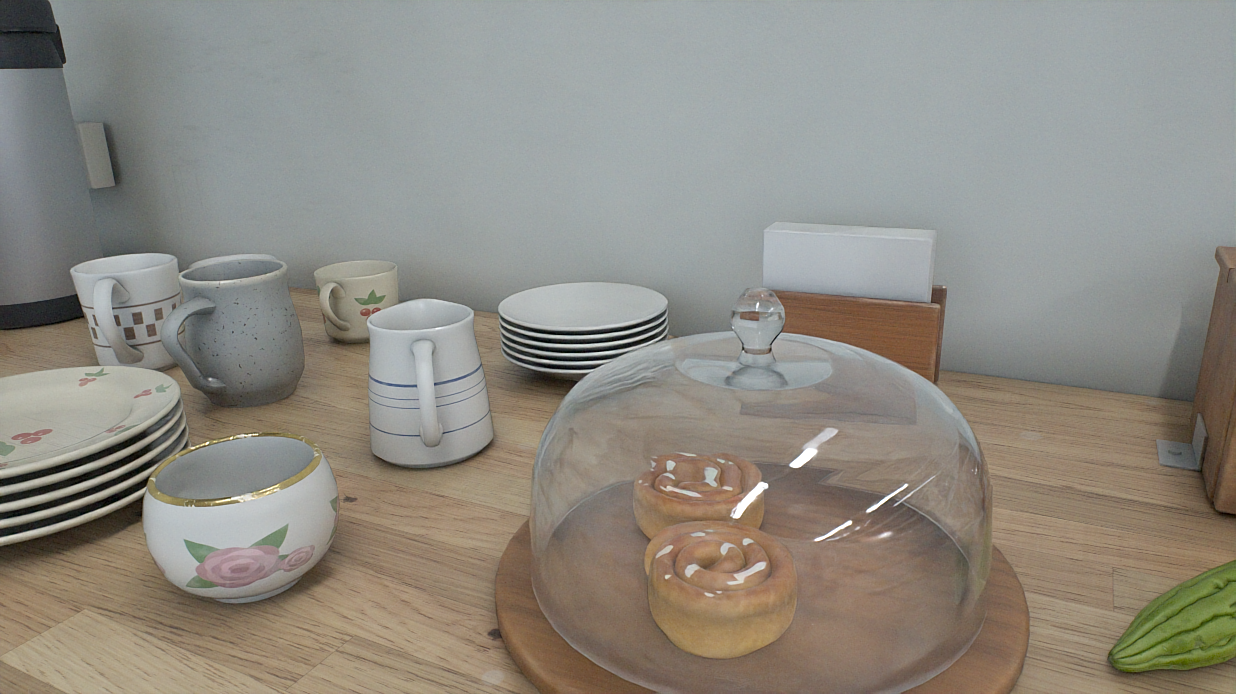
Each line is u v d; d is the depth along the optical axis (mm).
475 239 913
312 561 433
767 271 658
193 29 1011
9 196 870
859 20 680
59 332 894
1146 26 598
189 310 633
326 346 827
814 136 722
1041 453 571
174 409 554
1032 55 634
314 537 428
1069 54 623
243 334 658
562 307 771
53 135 893
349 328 821
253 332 661
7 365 797
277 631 411
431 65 875
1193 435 586
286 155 1002
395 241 965
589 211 841
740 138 751
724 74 741
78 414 562
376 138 934
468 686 372
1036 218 664
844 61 694
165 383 575
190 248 1128
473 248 918
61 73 911
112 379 588
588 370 676
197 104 1044
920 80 673
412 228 948
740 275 789
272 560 412
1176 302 638
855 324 630
